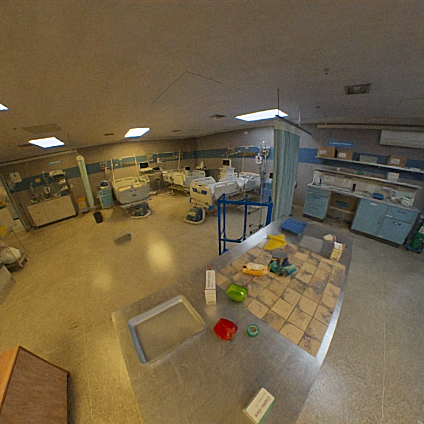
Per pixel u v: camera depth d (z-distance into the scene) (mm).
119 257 2298
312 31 609
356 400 523
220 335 480
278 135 1980
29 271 1714
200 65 1160
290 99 1983
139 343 461
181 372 378
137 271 2007
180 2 467
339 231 2754
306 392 284
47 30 408
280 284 740
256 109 2726
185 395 310
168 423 238
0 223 3047
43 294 1369
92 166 4581
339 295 602
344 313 1168
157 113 2679
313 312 550
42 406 374
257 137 4358
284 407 260
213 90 1817
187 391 322
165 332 519
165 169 6739
